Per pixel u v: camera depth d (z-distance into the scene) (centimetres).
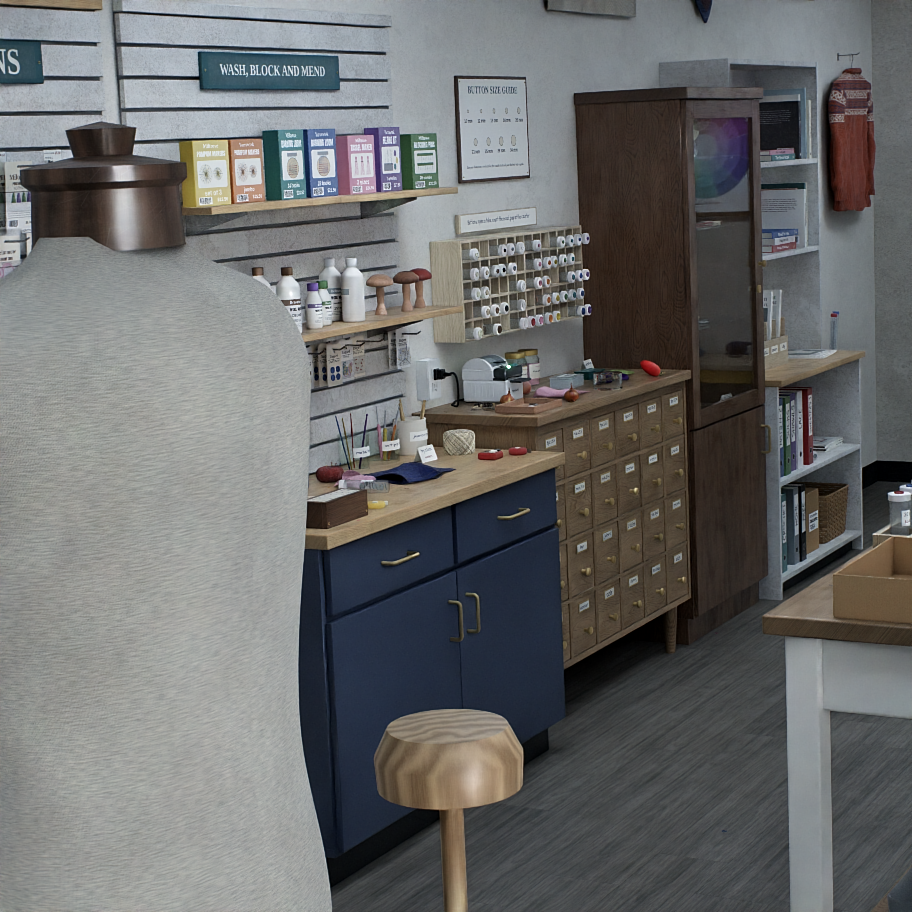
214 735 133.7
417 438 558.6
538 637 548.2
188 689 131.3
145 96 465.6
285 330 138.7
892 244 956.8
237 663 134.6
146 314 127.2
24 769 128.5
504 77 622.2
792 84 804.7
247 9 498.1
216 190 464.1
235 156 472.9
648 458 634.6
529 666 544.1
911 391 963.5
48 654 126.2
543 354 655.5
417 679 490.8
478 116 608.3
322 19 527.9
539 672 549.5
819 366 762.2
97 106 450.7
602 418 603.6
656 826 502.3
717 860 476.9
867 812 505.7
